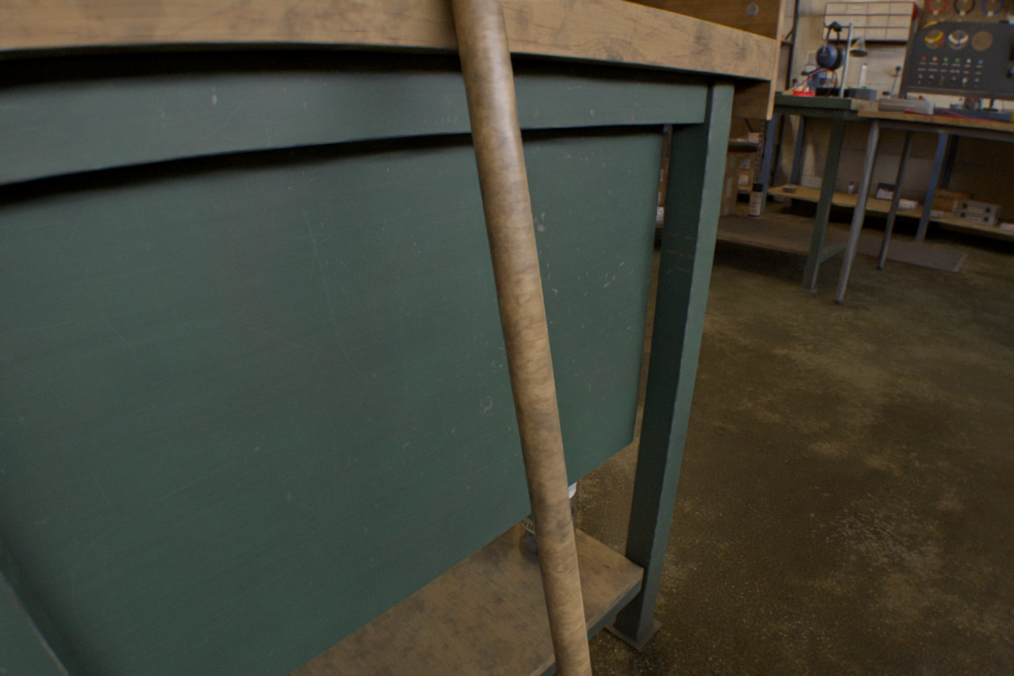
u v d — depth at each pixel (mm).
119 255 259
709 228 599
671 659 840
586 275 544
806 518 1128
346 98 279
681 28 408
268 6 207
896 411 1514
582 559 819
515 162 271
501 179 271
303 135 269
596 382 618
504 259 284
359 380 390
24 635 228
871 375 1720
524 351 297
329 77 269
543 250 488
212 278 297
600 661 840
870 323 2129
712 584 977
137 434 291
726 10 554
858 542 1056
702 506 1173
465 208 411
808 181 4476
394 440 431
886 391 1622
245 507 353
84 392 265
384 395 410
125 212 255
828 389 1638
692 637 876
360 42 240
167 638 336
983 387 1634
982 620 859
